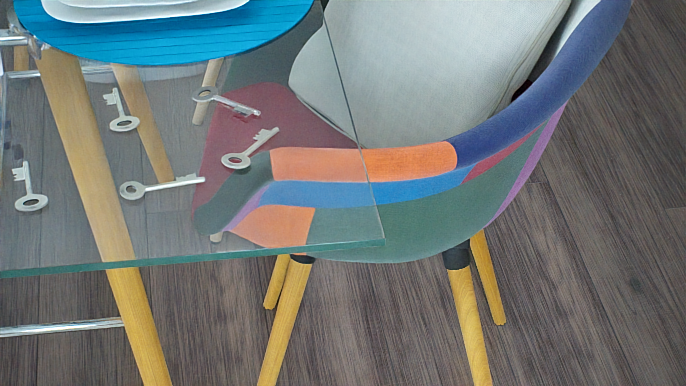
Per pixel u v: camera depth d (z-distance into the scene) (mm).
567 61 1902
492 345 2581
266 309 2656
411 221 1951
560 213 2887
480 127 1860
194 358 2553
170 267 2752
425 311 2653
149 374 2182
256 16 1948
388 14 2131
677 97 3222
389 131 2118
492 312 2600
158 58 1863
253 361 2548
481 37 2041
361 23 2156
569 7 2089
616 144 3077
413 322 2629
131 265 1550
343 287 2706
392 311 2653
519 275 2735
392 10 2128
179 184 1648
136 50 1879
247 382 2506
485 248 2484
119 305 2143
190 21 1938
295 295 2206
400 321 2631
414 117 2090
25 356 2557
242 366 2537
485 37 2037
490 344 2583
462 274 2178
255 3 1976
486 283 2541
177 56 1867
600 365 2541
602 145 3074
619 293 2694
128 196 1625
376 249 1994
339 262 2764
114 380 2509
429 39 2088
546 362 2547
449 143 1849
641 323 2628
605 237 2826
